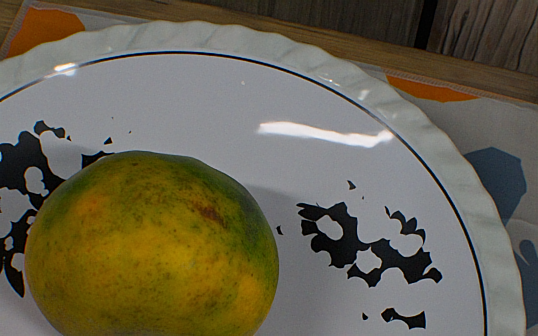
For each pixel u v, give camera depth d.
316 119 0.422
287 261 0.418
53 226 0.345
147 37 0.422
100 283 0.335
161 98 0.426
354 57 0.491
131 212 0.336
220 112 0.427
